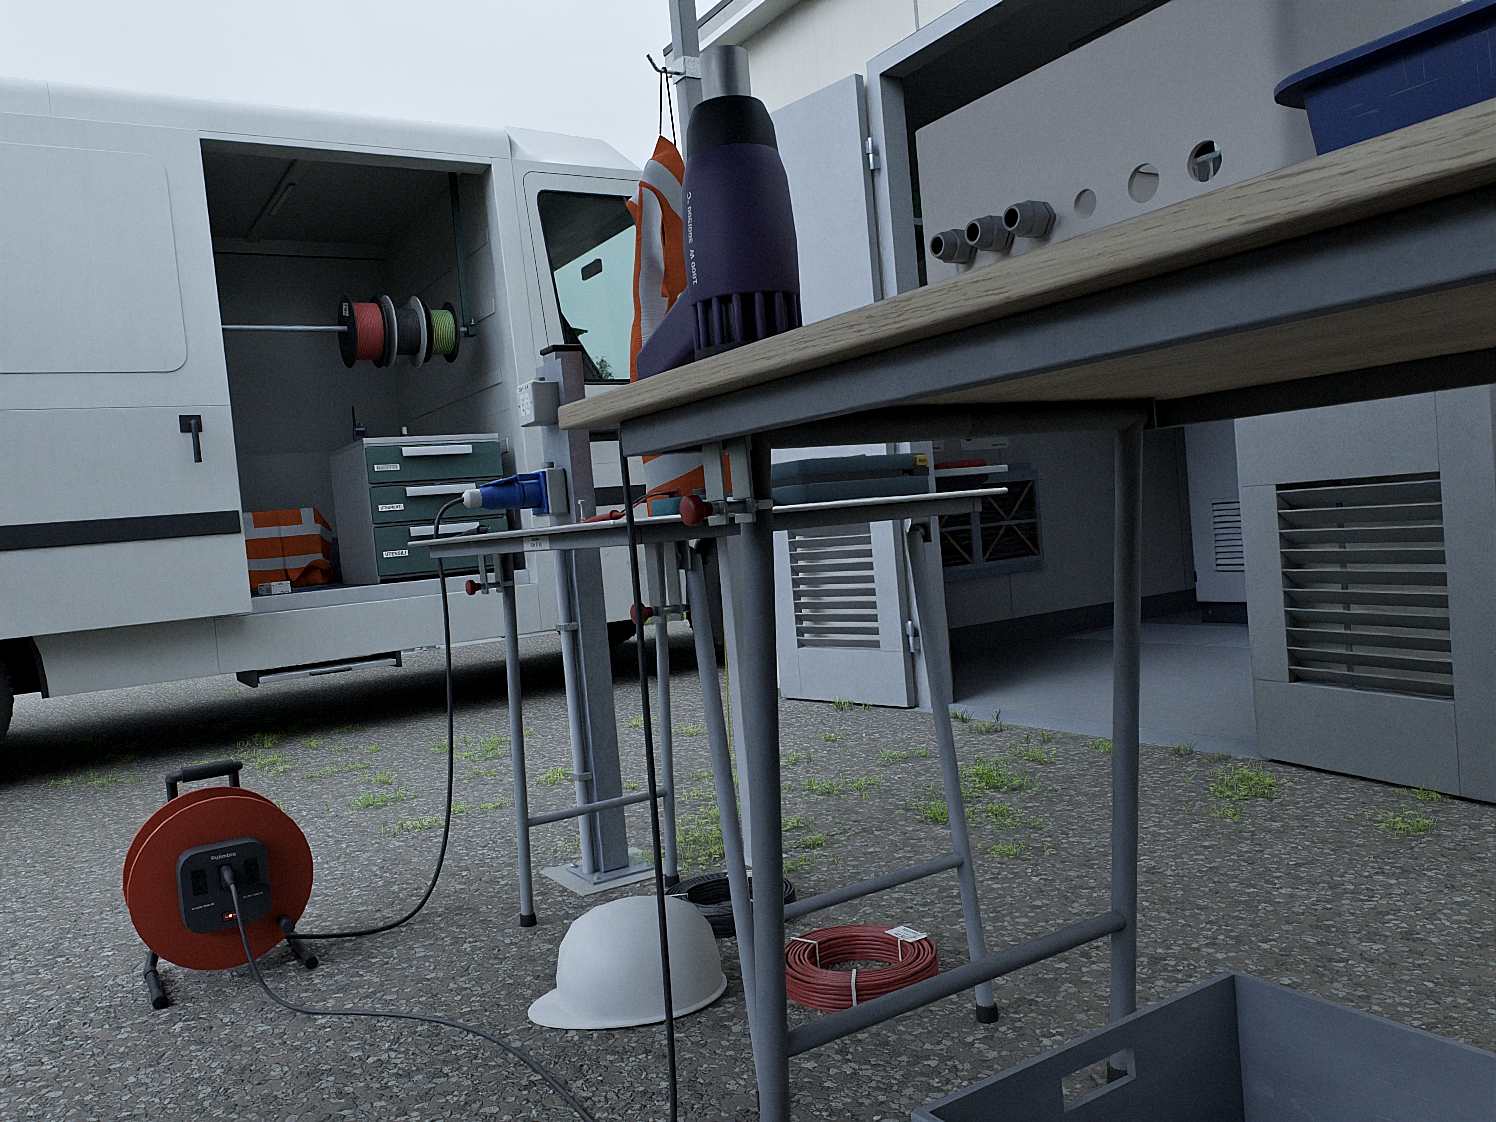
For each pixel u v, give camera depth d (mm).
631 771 3296
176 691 6568
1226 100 577
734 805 1360
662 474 2194
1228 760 2795
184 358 4012
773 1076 1051
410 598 4512
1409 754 2399
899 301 611
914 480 1669
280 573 5014
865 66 3836
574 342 6811
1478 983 1506
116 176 3945
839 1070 1425
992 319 595
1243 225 440
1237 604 5359
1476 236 399
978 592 5266
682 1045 1532
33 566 3765
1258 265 469
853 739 3472
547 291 4858
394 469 4622
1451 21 396
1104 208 646
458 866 2480
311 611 4318
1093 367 876
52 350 3807
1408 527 2353
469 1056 1556
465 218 5178
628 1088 1427
